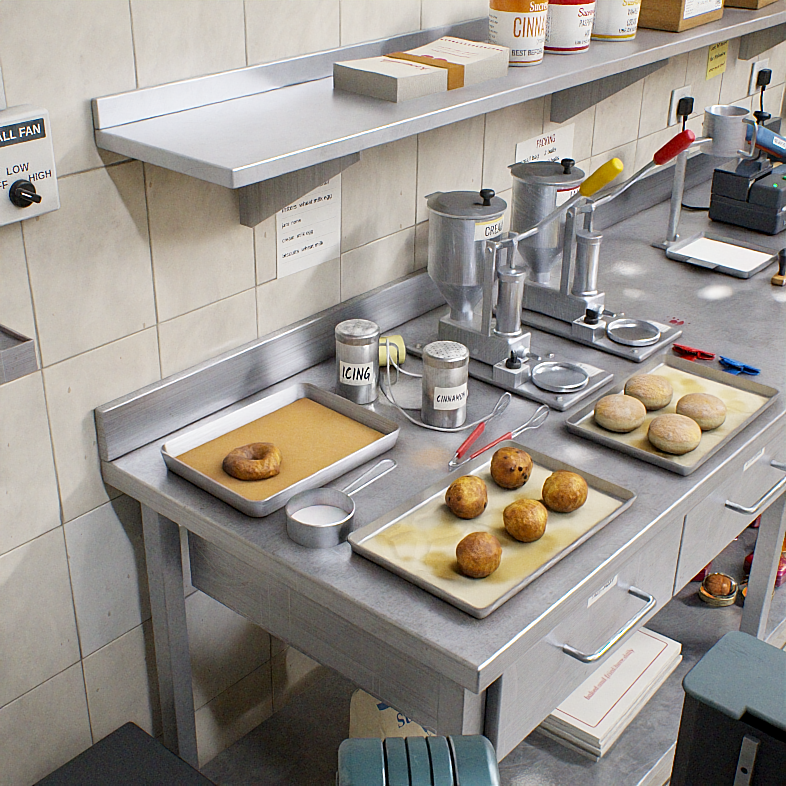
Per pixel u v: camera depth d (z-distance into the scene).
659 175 2.763
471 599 1.424
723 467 1.730
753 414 1.823
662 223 2.679
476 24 2.056
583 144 2.497
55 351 1.596
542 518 1.514
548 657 1.510
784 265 2.344
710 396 1.813
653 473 1.700
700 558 1.848
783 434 1.975
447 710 1.428
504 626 1.385
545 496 1.585
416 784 0.638
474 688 1.333
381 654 1.553
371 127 1.551
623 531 1.566
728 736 0.844
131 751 1.804
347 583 1.455
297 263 1.915
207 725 2.126
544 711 1.556
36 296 1.544
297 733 2.137
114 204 1.595
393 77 1.660
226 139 1.489
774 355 2.061
